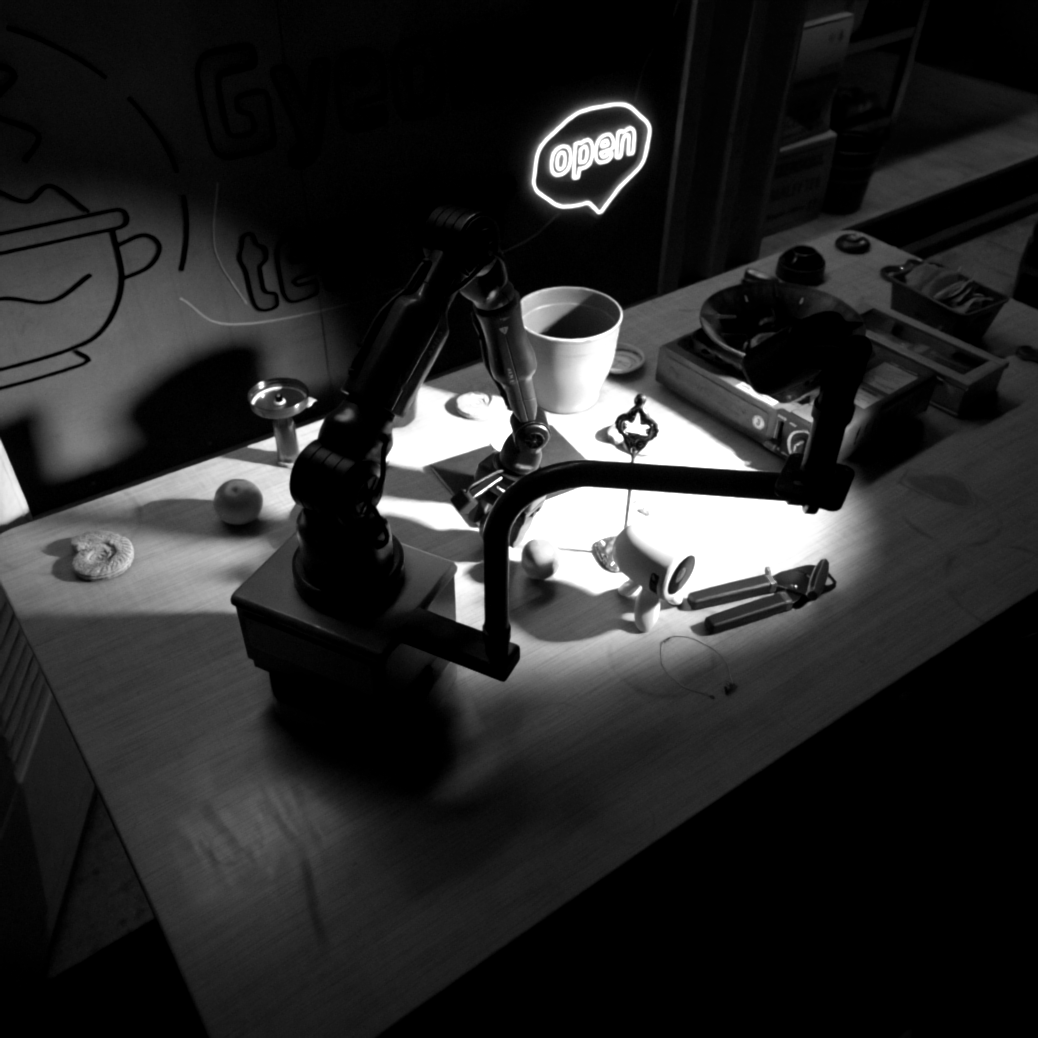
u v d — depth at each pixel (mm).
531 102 2458
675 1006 1302
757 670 1321
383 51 2172
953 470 1649
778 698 1287
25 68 1815
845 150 3565
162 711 1259
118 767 1198
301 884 1088
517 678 1304
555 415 1756
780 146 3221
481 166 2471
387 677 1134
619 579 1446
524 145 2513
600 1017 1722
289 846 1121
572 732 1241
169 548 1484
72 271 2040
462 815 1152
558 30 2398
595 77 2531
